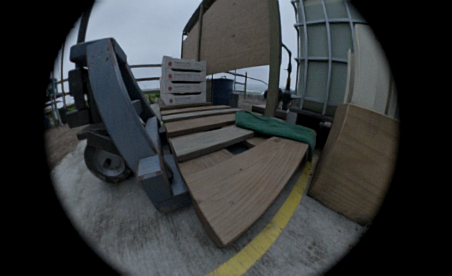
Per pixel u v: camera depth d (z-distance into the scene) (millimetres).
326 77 352
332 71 314
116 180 213
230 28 798
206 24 1122
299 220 155
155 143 216
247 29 654
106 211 119
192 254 104
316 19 256
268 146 258
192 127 375
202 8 1088
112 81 127
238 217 93
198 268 78
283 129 341
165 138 478
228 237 70
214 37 1042
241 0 565
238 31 734
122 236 88
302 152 223
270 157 211
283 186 133
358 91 103
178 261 85
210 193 126
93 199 123
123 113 143
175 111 655
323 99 396
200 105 1081
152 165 146
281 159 201
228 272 74
